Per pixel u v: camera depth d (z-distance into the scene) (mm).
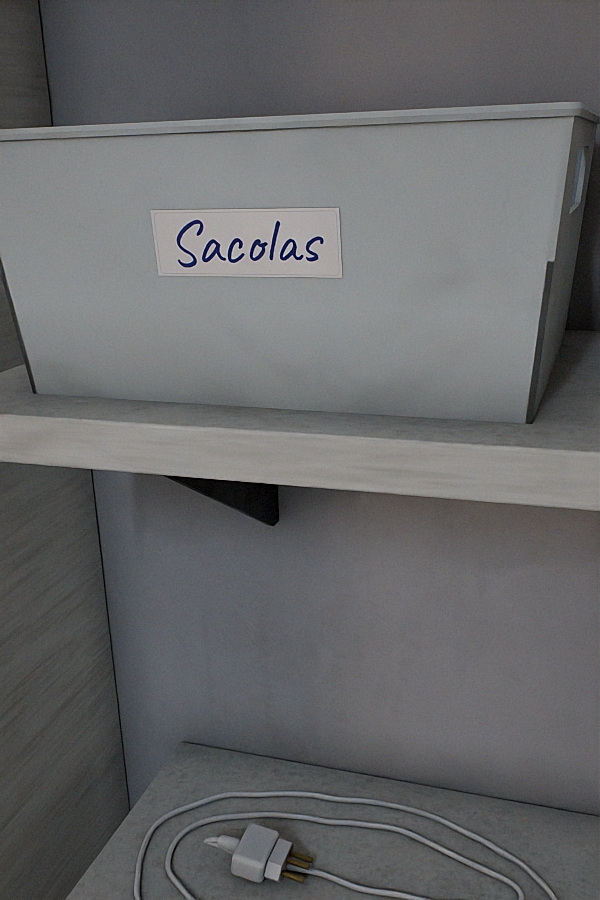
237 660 766
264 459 406
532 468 369
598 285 587
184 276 425
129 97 645
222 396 444
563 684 680
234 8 604
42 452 442
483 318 388
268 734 780
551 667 679
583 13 542
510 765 716
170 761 783
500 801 721
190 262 421
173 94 635
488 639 688
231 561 738
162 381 452
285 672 755
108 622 797
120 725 829
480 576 674
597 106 555
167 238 420
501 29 559
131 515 755
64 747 740
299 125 379
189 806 723
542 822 697
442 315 393
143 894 642
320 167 385
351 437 390
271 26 600
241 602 747
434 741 731
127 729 828
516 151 357
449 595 687
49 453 441
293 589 728
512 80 565
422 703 723
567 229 418
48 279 450
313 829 698
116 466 431
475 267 380
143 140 405
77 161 420
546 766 706
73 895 643
